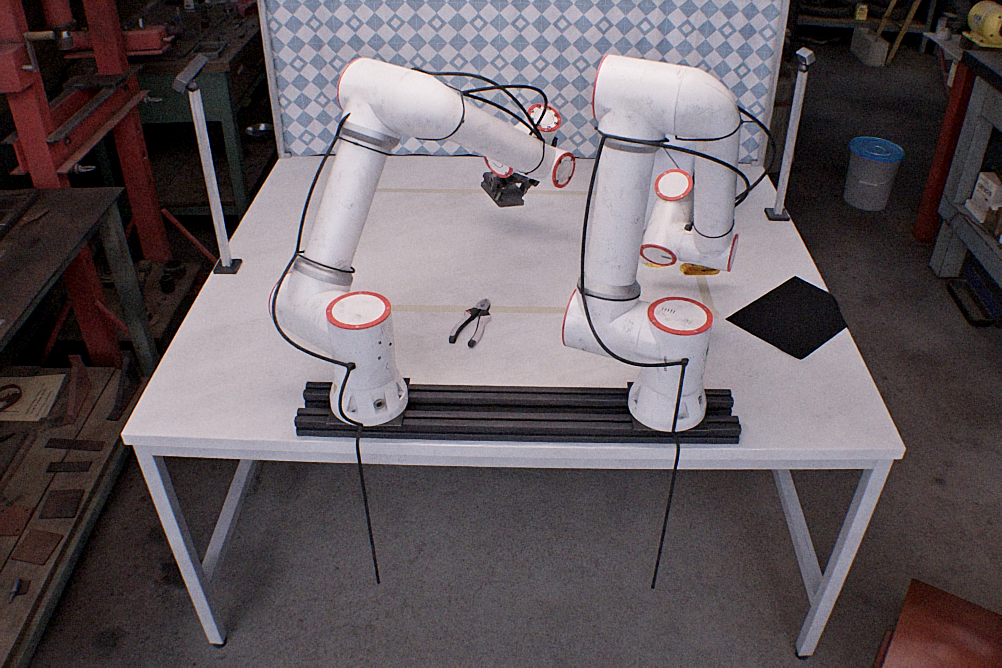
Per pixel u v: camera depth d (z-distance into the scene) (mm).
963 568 2239
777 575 2238
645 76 1332
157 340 2845
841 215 3965
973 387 2901
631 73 1340
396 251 2153
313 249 1533
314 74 2496
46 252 1968
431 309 1941
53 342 2745
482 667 2010
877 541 2329
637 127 1359
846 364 1786
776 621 2115
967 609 1850
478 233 2232
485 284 2029
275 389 1702
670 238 1671
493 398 1628
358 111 1476
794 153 4557
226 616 2110
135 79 2874
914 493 2481
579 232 2242
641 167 1402
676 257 1683
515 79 2489
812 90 5434
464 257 2131
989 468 2563
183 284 3116
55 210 2150
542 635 2088
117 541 2298
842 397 1696
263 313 1922
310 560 2271
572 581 2229
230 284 2022
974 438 2680
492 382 1729
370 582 2216
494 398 1628
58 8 2371
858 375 1755
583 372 1758
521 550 2315
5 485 2162
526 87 1540
